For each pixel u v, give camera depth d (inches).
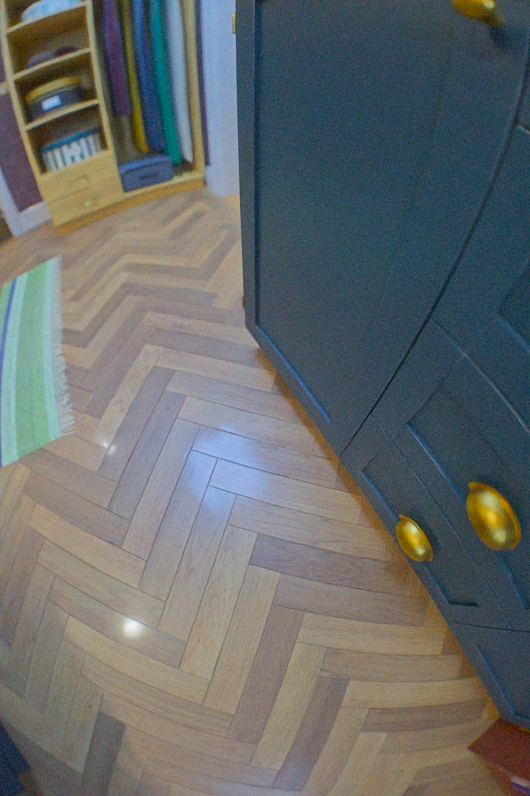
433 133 5.75
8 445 26.28
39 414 28.47
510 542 8.86
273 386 30.84
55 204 45.64
